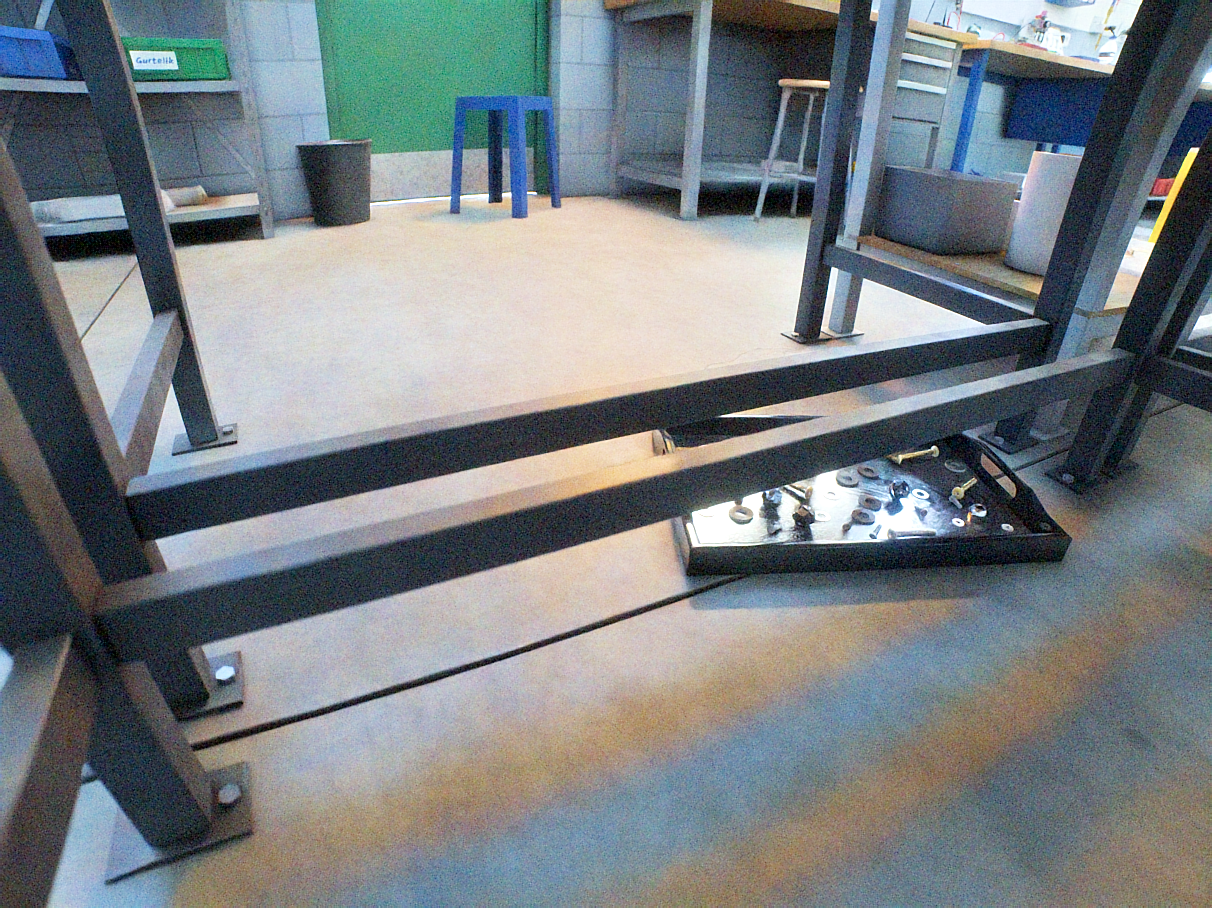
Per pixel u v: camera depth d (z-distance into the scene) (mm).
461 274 1629
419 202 2740
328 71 2324
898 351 671
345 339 1201
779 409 985
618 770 451
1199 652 547
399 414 930
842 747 468
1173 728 473
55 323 318
